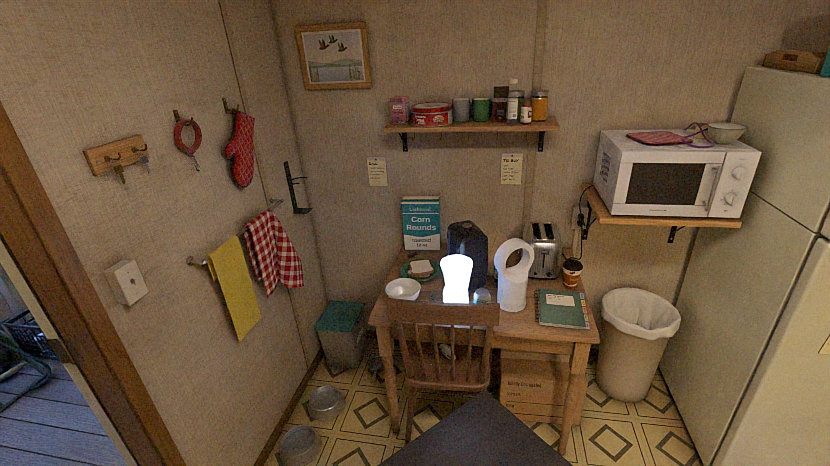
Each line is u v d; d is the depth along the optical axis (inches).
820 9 56.87
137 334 46.35
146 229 47.09
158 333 49.34
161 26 47.93
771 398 54.46
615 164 59.54
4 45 32.47
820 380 51.75
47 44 35.69
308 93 76.79
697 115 66.24
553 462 52.96
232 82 61.38
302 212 81.33
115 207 43.05
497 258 60.38
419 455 54.89
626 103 67.43
